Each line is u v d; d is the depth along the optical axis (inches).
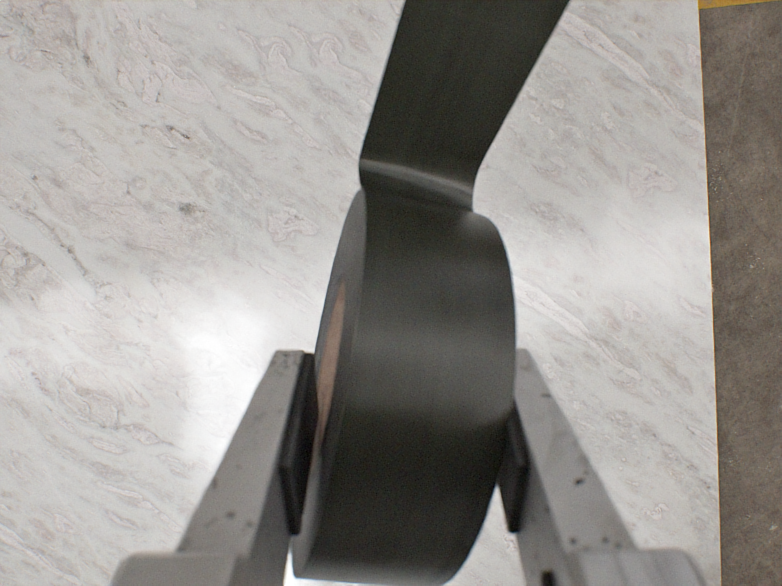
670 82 15.36
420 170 5.59
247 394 16.29
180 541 2.94
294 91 15.16
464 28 4.34
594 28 15.12
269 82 15.11
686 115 15.49
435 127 5.19
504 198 15.69
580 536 2.96
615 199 15.77
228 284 15.84
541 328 16.23
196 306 15.90
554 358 16.37
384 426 3.78
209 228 15.61
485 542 17.12
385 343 3.85
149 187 15.41
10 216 15.42
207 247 15.68
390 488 3.86
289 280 15.86
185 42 14.91
